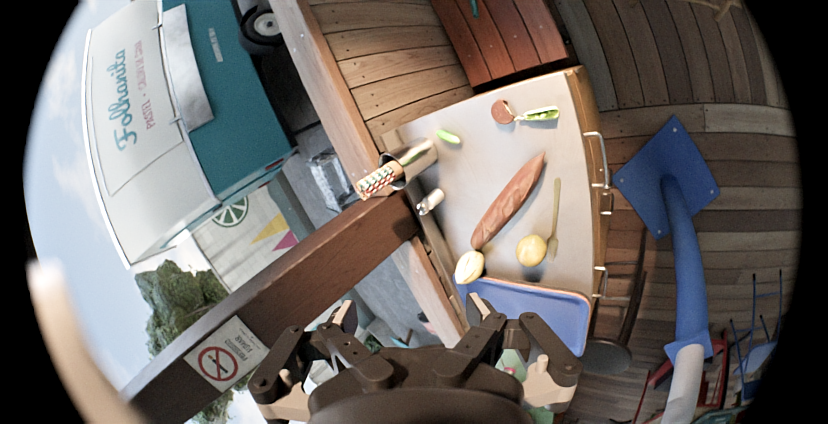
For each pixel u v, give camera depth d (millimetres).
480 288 703
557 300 505
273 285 435
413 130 569
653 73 565
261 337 404
